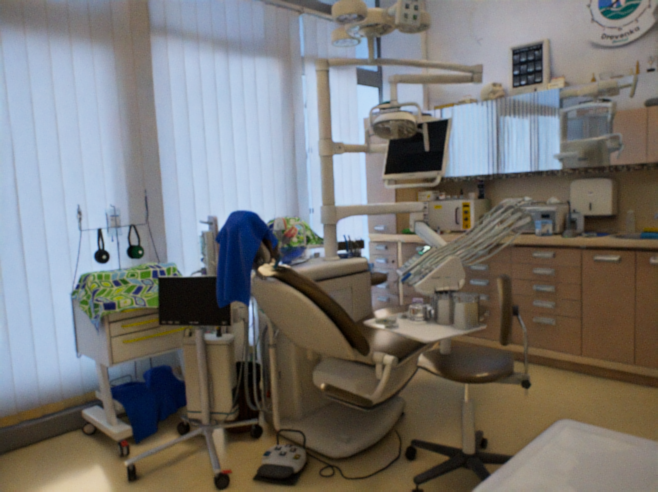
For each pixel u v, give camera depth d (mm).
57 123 2887
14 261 2756
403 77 2687
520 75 3952
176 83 3368
